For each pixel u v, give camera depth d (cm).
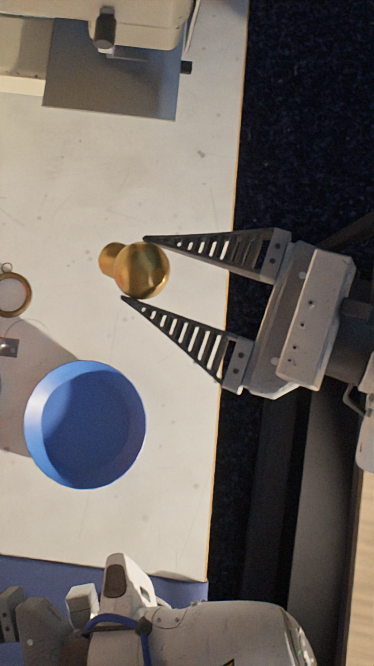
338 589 129.7
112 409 75.6
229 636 51.9
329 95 182.5
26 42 74.9
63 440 74.8
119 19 57.3
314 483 134.5
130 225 81.3
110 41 54.9
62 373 75.6
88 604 64.4
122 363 77.2
